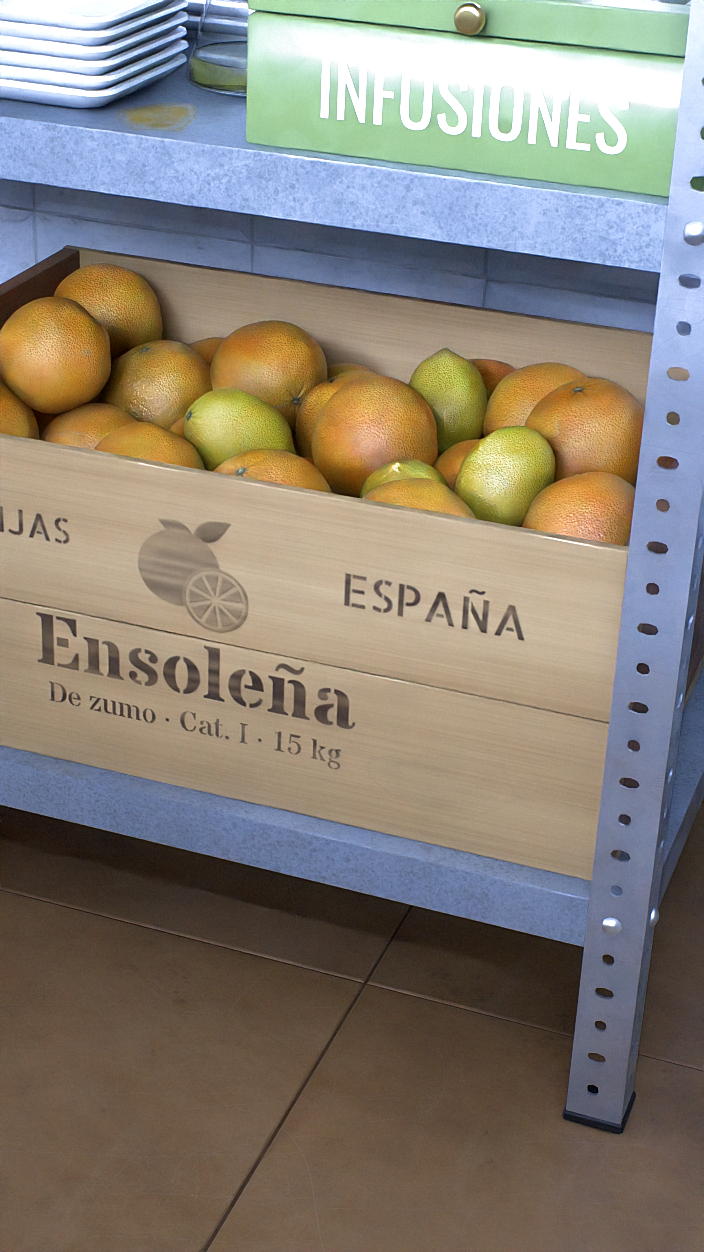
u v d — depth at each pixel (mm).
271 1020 1395
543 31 1043
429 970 1451
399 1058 1364
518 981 1444
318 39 1085
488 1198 1249
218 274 1591
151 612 1285
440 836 1282
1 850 1565
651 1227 1233
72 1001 1405
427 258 1638
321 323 1579
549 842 1256
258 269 1695
